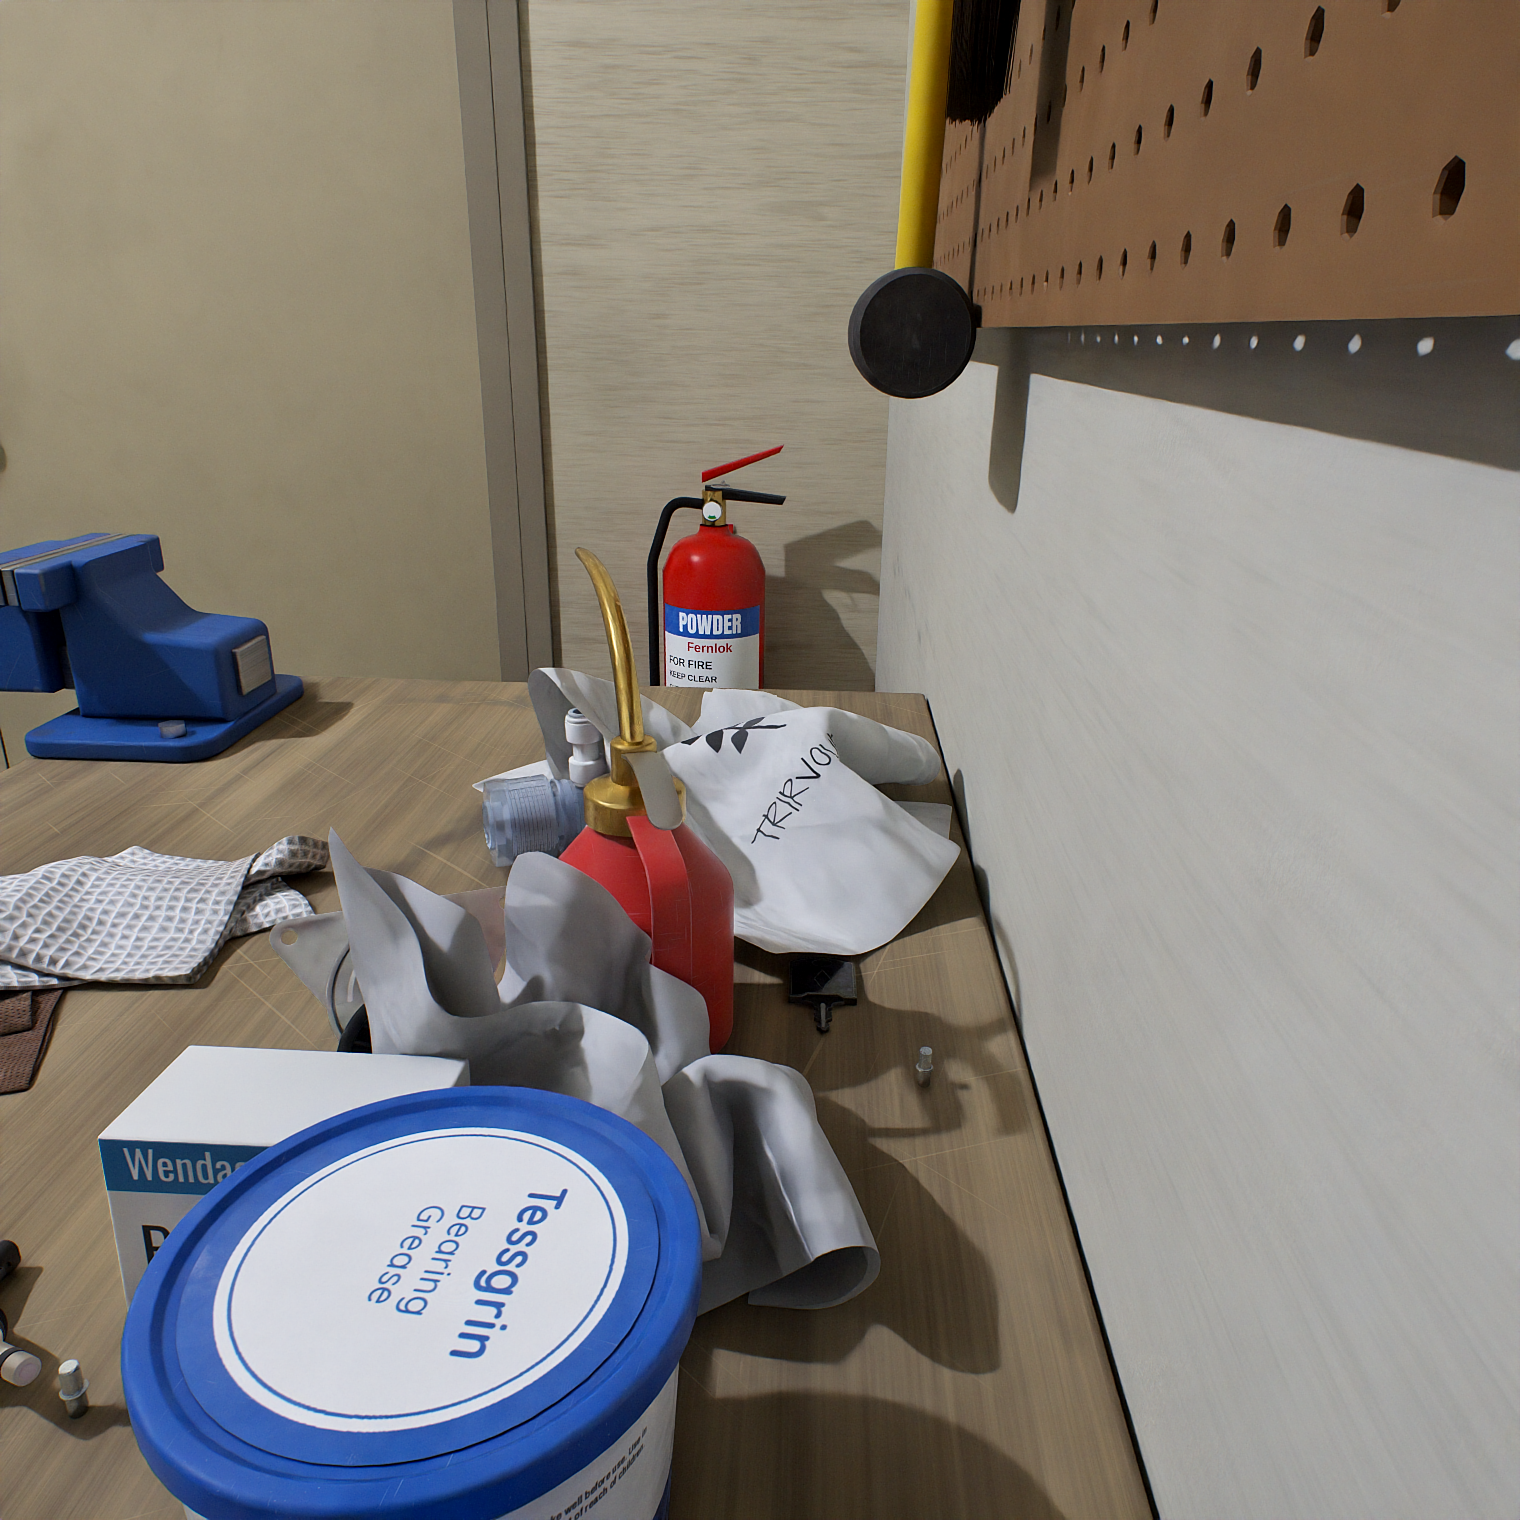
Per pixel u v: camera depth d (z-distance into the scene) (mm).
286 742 822
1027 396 534
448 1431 210
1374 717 195
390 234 1716
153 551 876
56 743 778
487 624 1915
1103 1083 362
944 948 558
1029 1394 326
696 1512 292
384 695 929
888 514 1576
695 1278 243
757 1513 292
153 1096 323
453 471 1831
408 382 1788
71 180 1715
